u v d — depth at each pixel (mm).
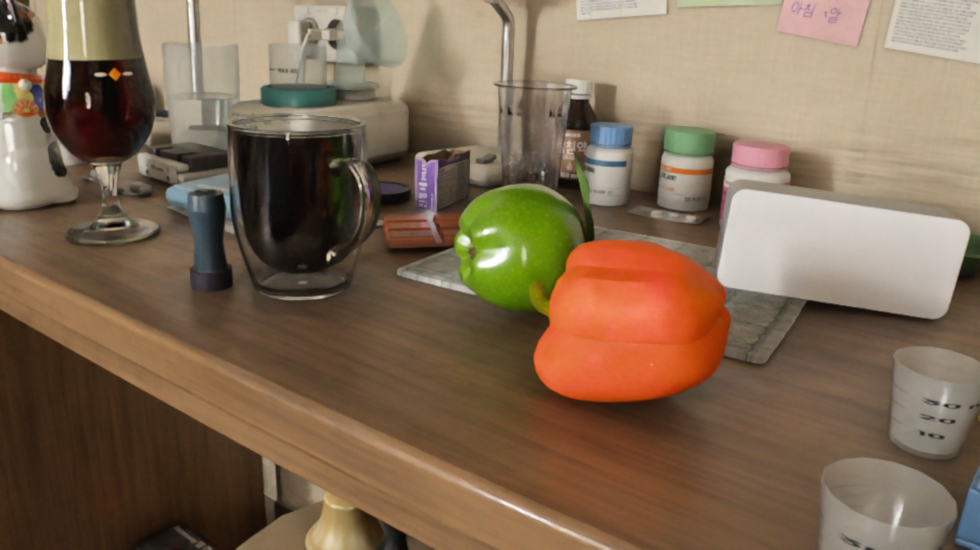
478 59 954
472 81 967
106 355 583
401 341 452
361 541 740
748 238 525
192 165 786
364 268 572
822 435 367
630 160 779
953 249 501
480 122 974
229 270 520
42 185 683
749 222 522
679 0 789
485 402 386
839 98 724
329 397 385
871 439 365
